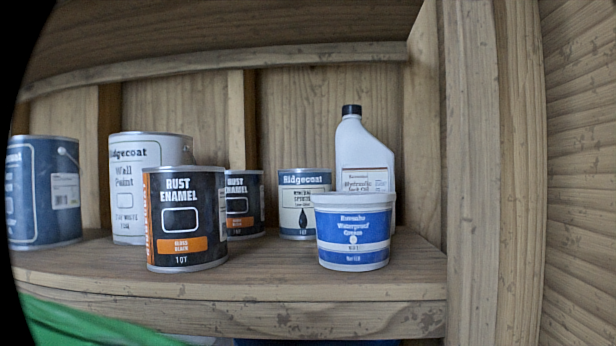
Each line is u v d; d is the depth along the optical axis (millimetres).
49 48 499
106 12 431
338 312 300
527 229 314
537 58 305
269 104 740
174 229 336
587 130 248
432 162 694
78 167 517
